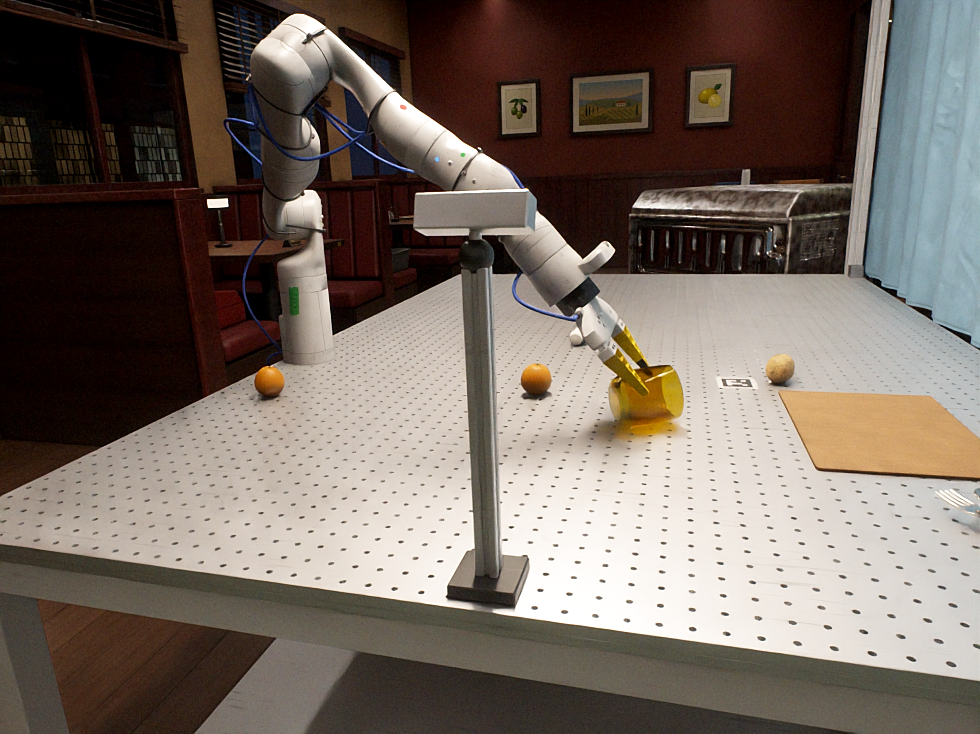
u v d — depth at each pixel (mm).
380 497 776
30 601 797
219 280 4550
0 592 761
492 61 7406
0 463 2823
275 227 1259
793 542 650
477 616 570
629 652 540
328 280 4453
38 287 2813
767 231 2422
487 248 519
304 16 900
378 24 6803
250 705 1136
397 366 1310
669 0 6807
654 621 545
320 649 1265
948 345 1299
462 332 1570
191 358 2705
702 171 7134
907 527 668
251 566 647
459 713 1101
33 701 805
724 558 628
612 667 560
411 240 6059
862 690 507
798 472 795
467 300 530
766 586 584
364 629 621
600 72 7128
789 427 931
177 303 2653
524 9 7182
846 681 498
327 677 1193
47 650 821
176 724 1416
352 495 783
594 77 7167
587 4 7011
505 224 499
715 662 522
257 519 737
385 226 4289
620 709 1096
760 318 1588
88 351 2834
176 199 2493
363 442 940
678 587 588
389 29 7062
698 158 7124
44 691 819
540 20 7169
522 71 7352
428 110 7730
